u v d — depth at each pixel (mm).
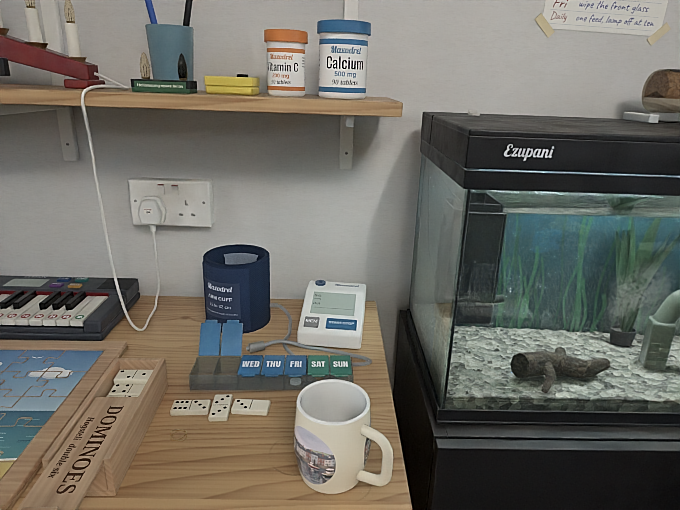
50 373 687
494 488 644
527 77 864
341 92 713
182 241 951
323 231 950
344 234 953
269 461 559
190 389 681
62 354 734
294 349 792
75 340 784
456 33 839
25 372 687
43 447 548
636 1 826
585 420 662
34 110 765
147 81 671
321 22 695
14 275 967
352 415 560
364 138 893
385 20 830
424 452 698
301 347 785
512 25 836
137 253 957
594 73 864
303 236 952
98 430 531
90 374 684
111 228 940
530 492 647
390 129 889
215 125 881
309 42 839
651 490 651
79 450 503
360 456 504
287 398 670
